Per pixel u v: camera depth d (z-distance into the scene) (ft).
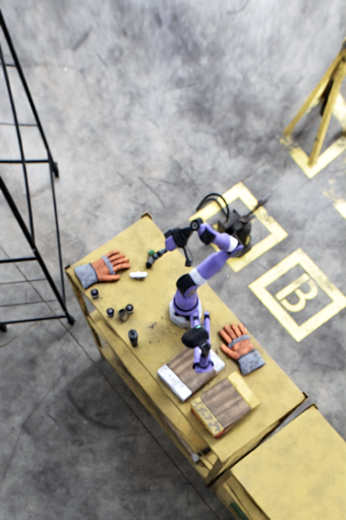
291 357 9.207
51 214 9.740
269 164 9.986
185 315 5.734
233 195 9.855
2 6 10.334
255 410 5.804
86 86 10.210
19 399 9.005
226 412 5.525
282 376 5.888
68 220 9.719
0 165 9.905
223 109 10.180
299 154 10.019
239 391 5.572
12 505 8.631
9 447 8.831
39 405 8.986
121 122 10.115
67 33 10.330
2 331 9.118
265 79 10.265
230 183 9.907
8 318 9.310
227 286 9.476
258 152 10.031
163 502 8.662
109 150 10.012
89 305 9.376
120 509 8.632
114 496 8.676
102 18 10.384
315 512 5.577
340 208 9.810
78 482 8.719
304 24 10.384
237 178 9.928
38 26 10.324
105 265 6.061
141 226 6.259
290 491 5.621
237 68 10.298
